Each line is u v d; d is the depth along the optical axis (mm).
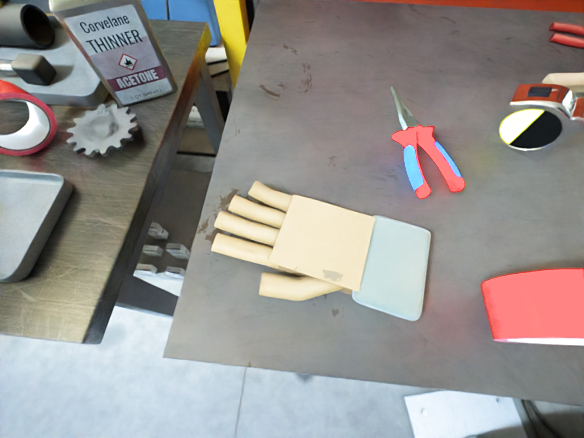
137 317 1123
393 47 519
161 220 1086
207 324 309
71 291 384
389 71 490
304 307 317
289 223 332
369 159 407
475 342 301
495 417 965
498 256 342
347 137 425
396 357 294
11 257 401
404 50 515
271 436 953
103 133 469
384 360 293
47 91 550
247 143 421
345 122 439
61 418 977
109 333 1097
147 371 1039
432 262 339
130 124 477
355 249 319
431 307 316
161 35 634
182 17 809
